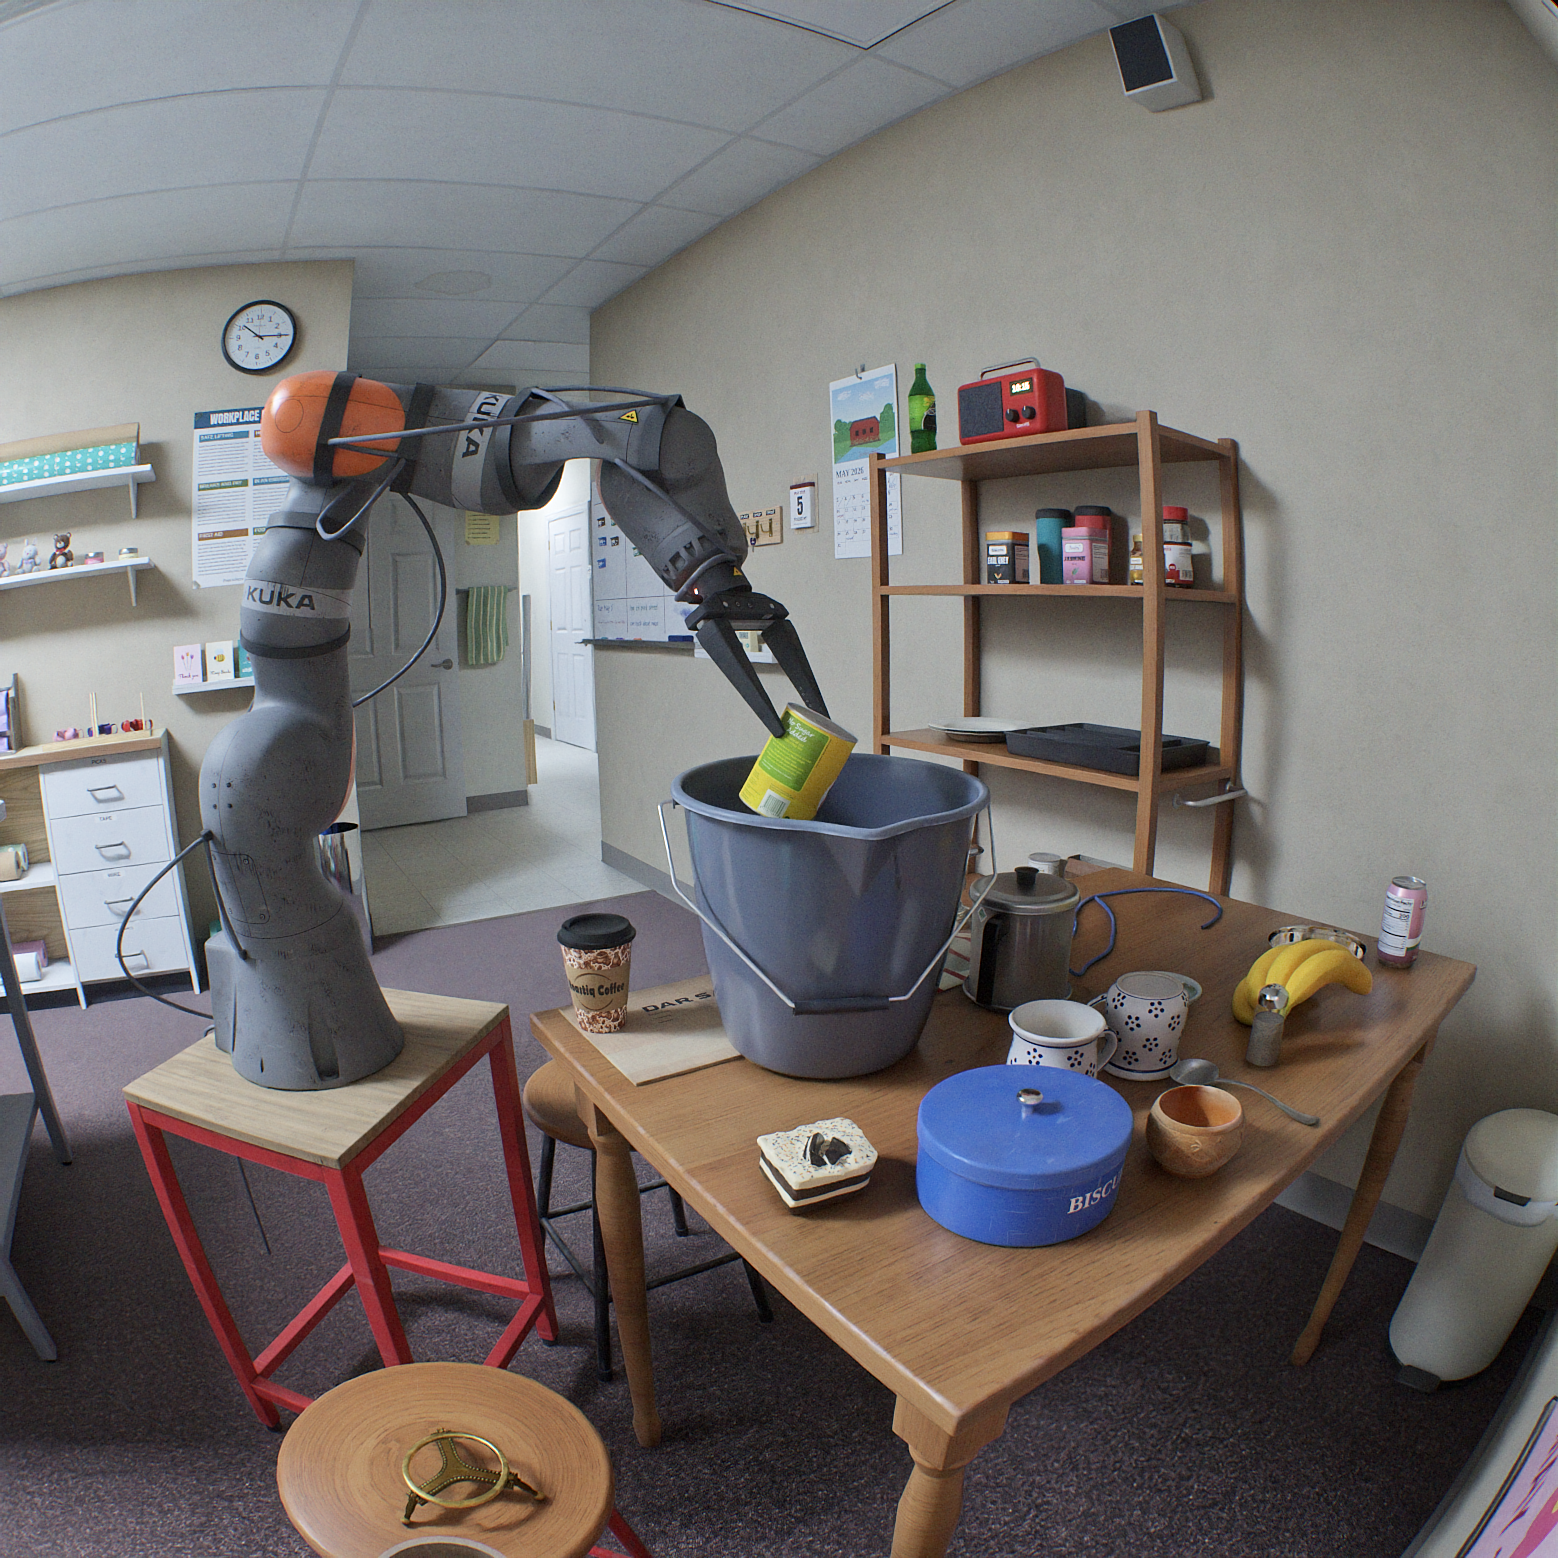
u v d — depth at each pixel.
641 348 3.656
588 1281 1.358
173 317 2.634
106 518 2.670
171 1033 2.501
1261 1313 1.293
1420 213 1.047
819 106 2.092
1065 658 2.057
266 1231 1.621
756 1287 1.454
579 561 7.886
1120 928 1.268
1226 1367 1.181
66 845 2.513
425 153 2.193
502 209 2.723
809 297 2.660
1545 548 1.037
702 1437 1.183
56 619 2.628
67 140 1.394
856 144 2.332
